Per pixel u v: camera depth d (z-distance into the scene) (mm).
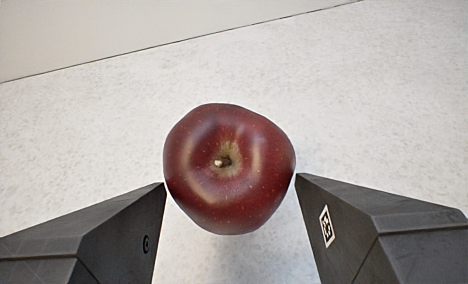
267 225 250
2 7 355
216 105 156
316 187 123
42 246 71
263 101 357
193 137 141
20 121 361
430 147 294
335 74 383
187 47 451
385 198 91
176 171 142
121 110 362
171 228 254
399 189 264
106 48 435
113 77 411
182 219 259
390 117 325
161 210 153
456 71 372
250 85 379
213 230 147
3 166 313
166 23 438
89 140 331
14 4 357
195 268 230
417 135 305
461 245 69
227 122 148
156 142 323
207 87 382
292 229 246
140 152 314
